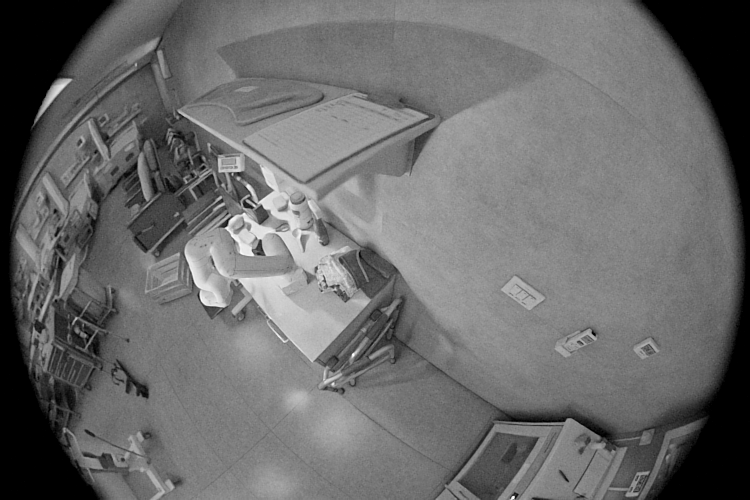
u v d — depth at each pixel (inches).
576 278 17.30
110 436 27.95
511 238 20.70
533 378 33.09
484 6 7.85
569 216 14.74
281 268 28.13
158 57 59.26
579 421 29.88
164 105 130.66
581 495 13.79
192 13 20.36
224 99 20.90
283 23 17.10
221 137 16.38
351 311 36.73
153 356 57.11
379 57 15.99
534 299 22.34
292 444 49.89
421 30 12.00
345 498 41.16
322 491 42.02
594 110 8.30
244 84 24.15
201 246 22.19
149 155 58.03
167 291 65.96
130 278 73.78
